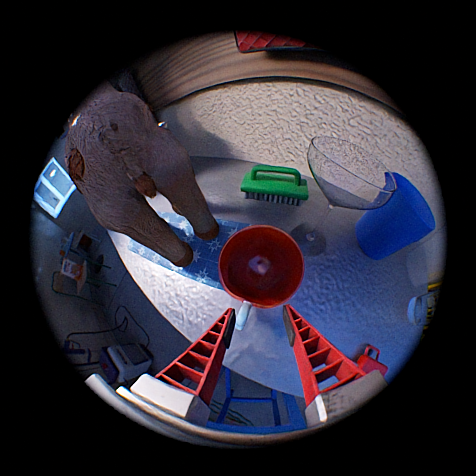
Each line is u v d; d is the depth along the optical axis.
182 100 0.244
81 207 1.493
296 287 0.133
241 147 0.353
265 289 0.177
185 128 0.359
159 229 0.143
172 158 0.097
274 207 0.274
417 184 0.088
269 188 0.245
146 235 0.128
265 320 0.175
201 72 0.136
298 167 0.315
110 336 0.781
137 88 0.155
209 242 0.254
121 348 0.550
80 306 0.685
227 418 0.390
